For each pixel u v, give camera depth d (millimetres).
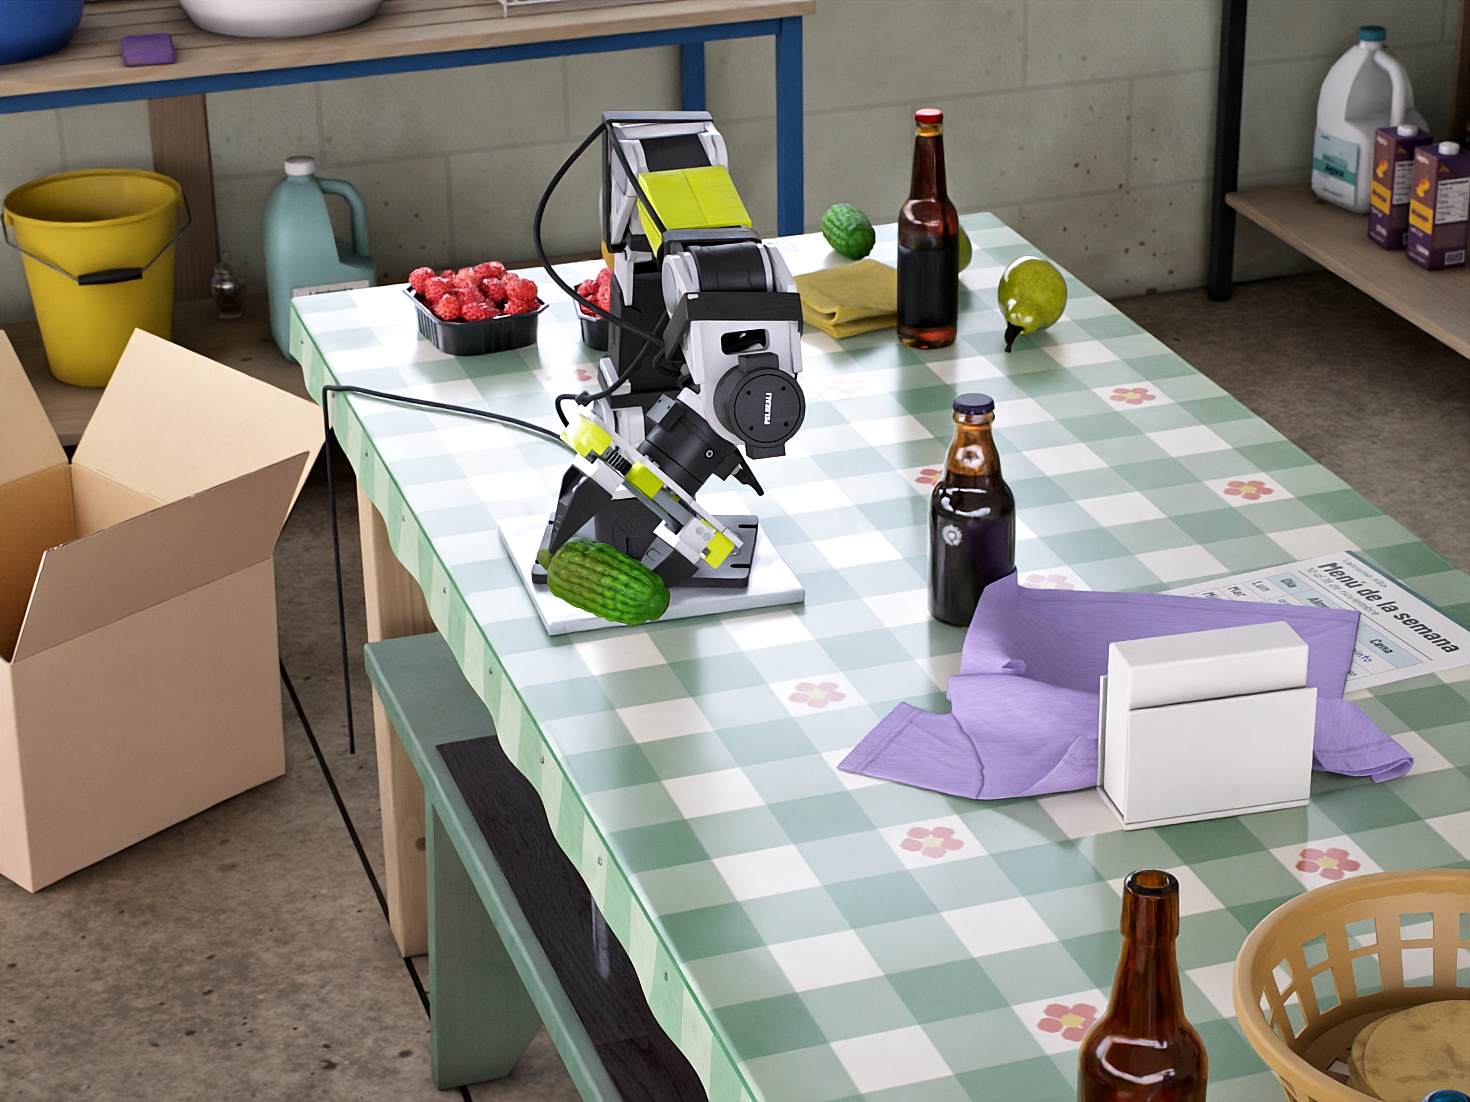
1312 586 2483
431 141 4801
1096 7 5078
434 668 3066
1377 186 4917
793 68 4364
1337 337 5121
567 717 2298
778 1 4308
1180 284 5343
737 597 2459
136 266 4322
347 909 3483
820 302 3065
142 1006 3306
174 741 3620
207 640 3609
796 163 4425
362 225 4480
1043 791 2164
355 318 3111
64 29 4106
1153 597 2464
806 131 5000
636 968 2076
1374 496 4510
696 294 2122
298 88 4699
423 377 2955
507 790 2825
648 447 2174
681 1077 2395
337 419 2964
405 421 2851
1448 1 5289
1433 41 5311
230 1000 3313
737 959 1983
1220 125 5172
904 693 2325
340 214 4801
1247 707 2108
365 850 3606
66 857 3548
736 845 2118
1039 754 2227
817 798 2177
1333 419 4788
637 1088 2382
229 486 3445
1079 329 3045
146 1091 3158
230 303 4641
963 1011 1923
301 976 3355
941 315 2985
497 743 2910
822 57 4957
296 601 4240
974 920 2022
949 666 2366
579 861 2200
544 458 2763
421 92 4764
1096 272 5280
